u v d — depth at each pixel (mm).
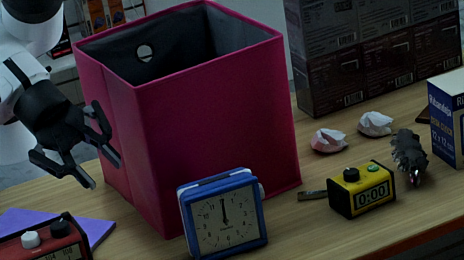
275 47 1738
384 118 1977
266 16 4085
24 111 1560
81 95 3868
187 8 1946
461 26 4720
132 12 3832
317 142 1932
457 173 1811
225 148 1755
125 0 3803
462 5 4941
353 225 1717
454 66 2182
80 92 3862
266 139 1785
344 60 2054
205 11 1959
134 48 1919
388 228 1694
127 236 1792
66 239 1583
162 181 1716
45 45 1647
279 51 1744
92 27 3608
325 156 1936
